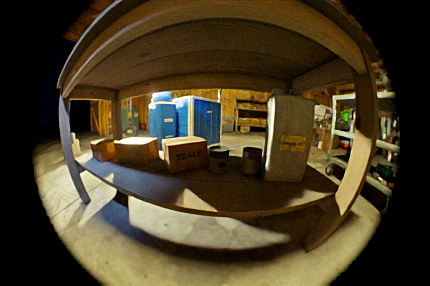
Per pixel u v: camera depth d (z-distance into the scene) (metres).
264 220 0.419
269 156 0.317
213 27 0.189
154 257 0.198
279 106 0.278
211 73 0.537
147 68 0.393
